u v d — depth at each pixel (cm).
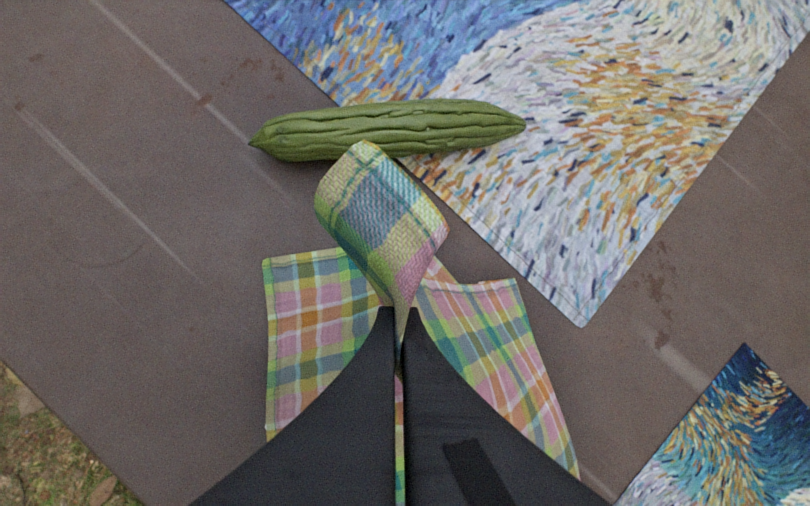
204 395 25.1
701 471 27.2
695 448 27.5
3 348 24.5
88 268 25.8
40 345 24.7
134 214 26.7
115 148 27.4
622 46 32.9
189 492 24.1
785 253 31.1
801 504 27.5
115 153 27.3
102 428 24.2
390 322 9.3
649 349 28.5
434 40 31.3
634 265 29.6
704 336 29.1
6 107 27.2
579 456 26.7
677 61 33.2
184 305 26.0
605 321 28.6
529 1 32.8
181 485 24.1
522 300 28.3
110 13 29.2
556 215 29.6
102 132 27.5
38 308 25.1
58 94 27.7
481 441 6.3
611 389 27.7
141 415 24.6
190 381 25.2
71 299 25.4
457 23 31.8
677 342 28.9
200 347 25.6
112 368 24.9
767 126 33.1
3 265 25.3
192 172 27.6
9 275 25.3
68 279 25.6
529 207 29.5
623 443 27.2
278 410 22.5
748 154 32.4
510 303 24.4
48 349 24.7
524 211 29.4
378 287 10.2
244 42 29.8
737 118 32.8
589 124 31.3
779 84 34.0
